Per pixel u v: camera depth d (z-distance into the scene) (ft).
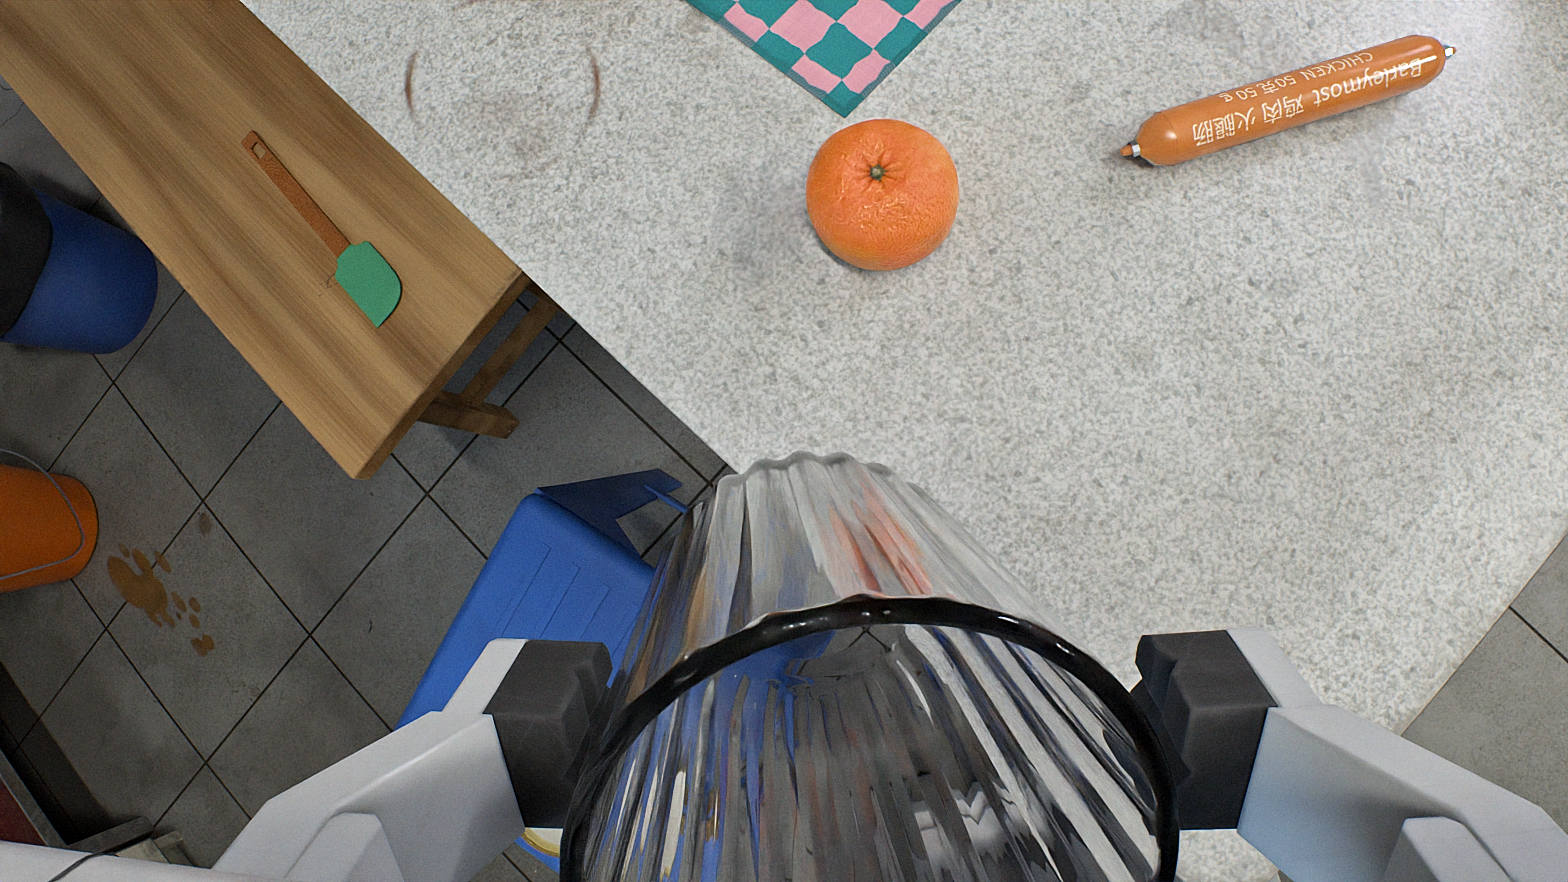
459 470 3.810
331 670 3.810
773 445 1.162
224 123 2.474
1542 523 1.007
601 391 3.750
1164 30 1.143
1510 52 1.069
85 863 0.186
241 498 3.967
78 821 3.944
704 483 3.647
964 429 1.129
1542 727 3.060
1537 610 3.109
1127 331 1.111
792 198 1.193
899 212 1.009
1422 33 1.089
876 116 1.188
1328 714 0.249
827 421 1.155
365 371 2.307
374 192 2.362
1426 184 1.070
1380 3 1.102
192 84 2.512
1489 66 1.071
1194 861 1.031
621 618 2.137
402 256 2.326
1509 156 1.057
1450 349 1.046
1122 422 1.101
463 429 3.373
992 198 1.154
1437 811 0.206
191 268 2.436
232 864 0.214
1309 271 1.084
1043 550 1.100
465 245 2.300
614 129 1.242
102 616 4.031
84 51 2.606
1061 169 1.144
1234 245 1.101
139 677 3.964
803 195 1.191
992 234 1.149
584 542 2.172
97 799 3.938
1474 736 3.098
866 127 1.035
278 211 2.407
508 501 3.762
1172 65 1.136
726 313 1.189
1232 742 0.264
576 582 2.162
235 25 2.511
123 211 2.502
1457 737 3.108
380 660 3.779
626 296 1.212
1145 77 1.140
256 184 2.430
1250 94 1.038
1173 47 1.139
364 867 0.218
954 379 1.137
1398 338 1.058
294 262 2.379
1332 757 0.235
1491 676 3.112
